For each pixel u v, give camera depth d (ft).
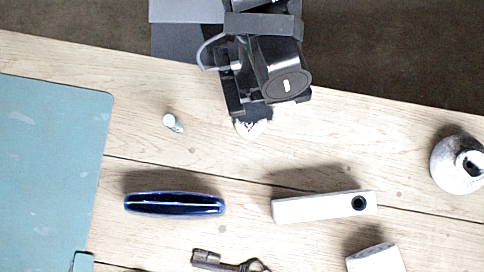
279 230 3.484
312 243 3.480
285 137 3.507
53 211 3.477
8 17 6.258
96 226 3.486
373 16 6.255
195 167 3.500
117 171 3.499
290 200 3.211
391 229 3.484
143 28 6.252
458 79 6.226
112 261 3.477
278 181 3.496
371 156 3.502
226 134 3.508
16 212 3.477
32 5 6.263
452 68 6.231
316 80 6.227
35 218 3.475
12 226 3.473
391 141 3.506
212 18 3.819
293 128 3.509
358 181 3.496
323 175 3.497
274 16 2.325
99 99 3.505
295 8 6.218
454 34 6.246
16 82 3.509
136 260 3.477
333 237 3.482
